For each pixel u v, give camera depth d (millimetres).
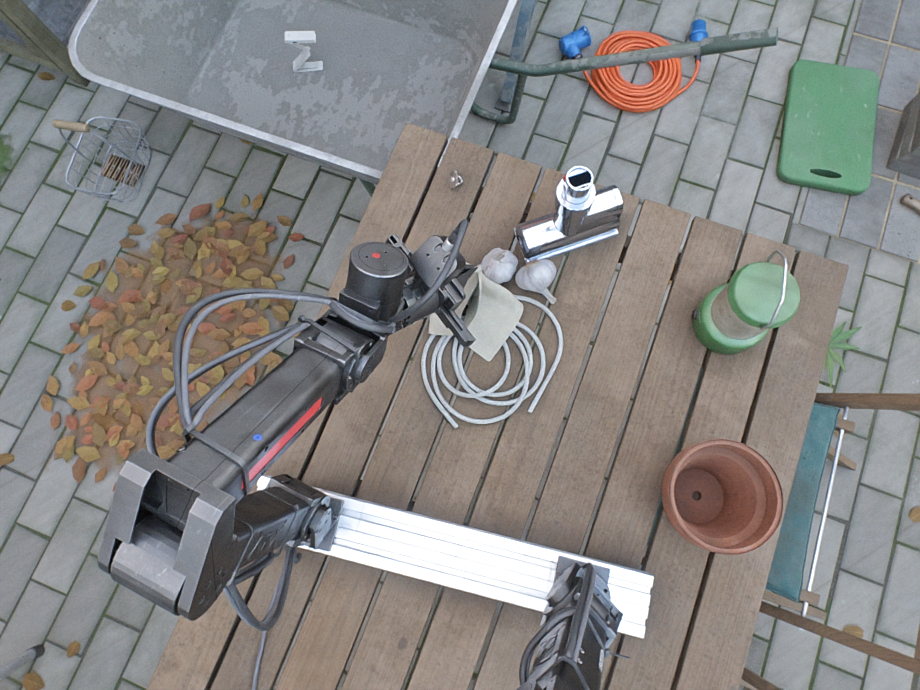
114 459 1676
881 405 1131
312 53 1554
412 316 729
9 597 1600
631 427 916
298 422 569
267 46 1565
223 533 468
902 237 1731
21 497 1661
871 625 1498
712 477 885
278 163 1872
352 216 1818
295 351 614
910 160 1710
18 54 1921
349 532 858
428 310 748
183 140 1906
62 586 1601
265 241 1800
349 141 1490
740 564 864
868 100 1798
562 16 1956
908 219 1743
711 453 818
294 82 1536
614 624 690
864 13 1909
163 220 1830
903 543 1543
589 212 912
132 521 466
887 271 1711
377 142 1486
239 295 595
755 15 1924
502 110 1877
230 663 861
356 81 1530
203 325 1741
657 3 1954
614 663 848
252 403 544
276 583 884
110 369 1726
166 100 1240
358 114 1507
